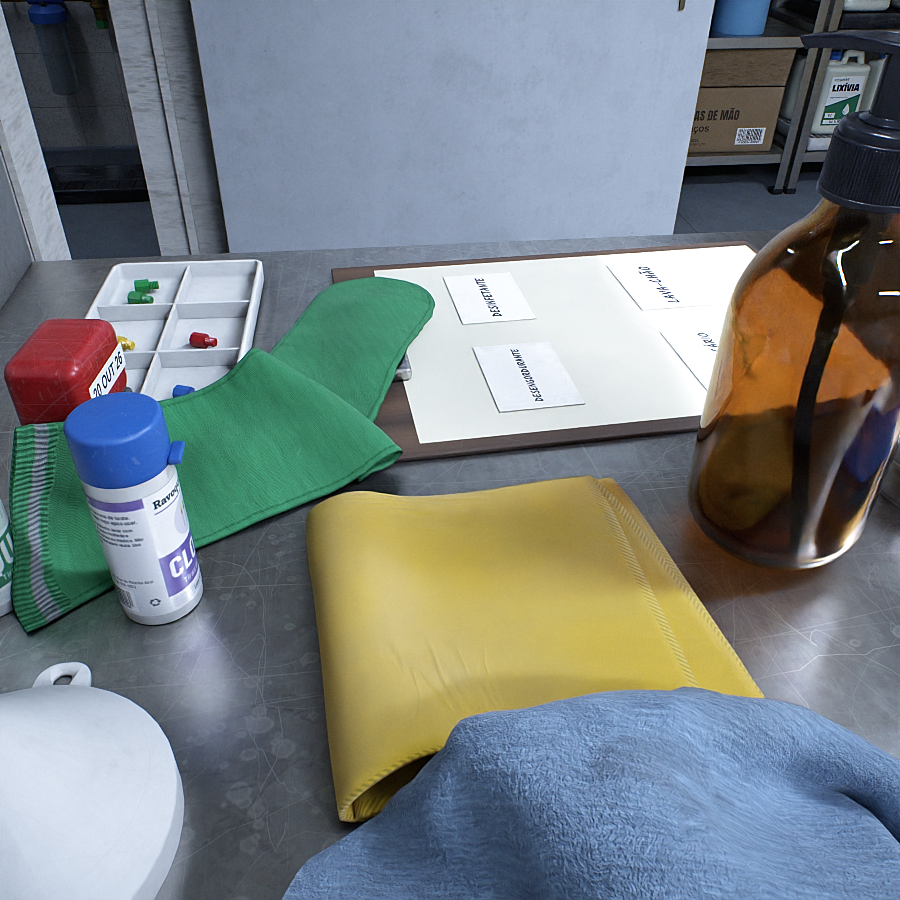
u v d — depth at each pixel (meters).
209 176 1.633
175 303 0.519
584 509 0.367
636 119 1.648
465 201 1.688
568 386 0.464
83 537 0.356
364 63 1.503
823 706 0.299
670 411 0.447
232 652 0.316
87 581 0.342
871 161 0.265
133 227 2.979
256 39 1.450
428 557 0.340
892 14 3.005
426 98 1.557
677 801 0.208
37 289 0.563
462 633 0.310
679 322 0.529
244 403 0.413
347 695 0.277
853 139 0.268
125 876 0.232
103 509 0.291
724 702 0.234
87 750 0.242
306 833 0.259
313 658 0.314
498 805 0.220
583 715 0.229
